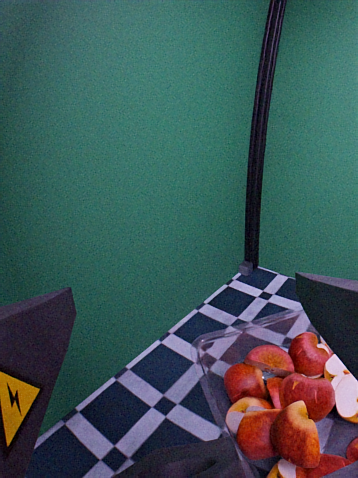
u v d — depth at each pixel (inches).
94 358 9.96
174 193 16.65
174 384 12.52
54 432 5.81
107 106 10.64
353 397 11.81
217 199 21.66
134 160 13.01
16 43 5.37
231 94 20.87
